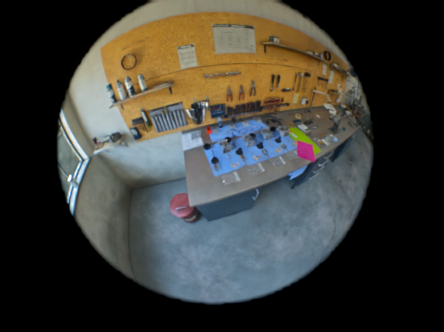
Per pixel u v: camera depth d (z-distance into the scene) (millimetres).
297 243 961
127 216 1393
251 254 1012
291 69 1090
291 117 1460
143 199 1670
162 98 1018
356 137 2133
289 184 1649
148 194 1743
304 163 888
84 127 866
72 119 659
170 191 1780
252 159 997
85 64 448
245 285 676
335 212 1045
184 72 918
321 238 857
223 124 1430
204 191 822
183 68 890
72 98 564
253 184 824
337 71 1140
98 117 897
